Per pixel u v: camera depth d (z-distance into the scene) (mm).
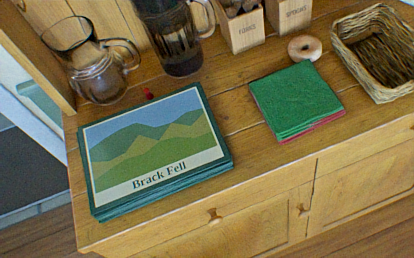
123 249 831
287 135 775
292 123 774
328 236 1532
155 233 825
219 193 742
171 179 712
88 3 813
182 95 818
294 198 991
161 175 719
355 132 775
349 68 851
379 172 1120
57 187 1804
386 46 879
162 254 984
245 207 906
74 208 760
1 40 671
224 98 863
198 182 753
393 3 961
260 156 772
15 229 1719
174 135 765
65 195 1783
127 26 897
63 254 1628
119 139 776
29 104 1032
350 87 839
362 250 1487
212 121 772
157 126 782
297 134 787
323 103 791
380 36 901
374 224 1535
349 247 1499
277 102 806
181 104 805
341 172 963
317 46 879
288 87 824
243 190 814
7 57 891
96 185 725
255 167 760
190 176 721
